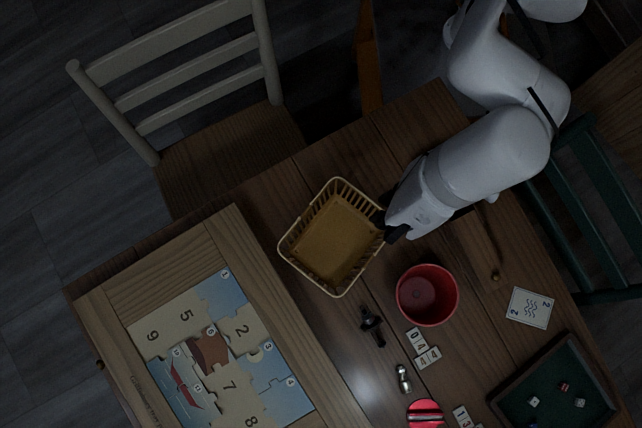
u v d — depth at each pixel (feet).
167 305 2.968
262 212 3.205
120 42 5.873
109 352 2.885
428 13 4.065
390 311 3.153
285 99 5.850
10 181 5.569
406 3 4.069
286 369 2.923
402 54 3.998
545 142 1.588
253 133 4.271
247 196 3.215
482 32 1.606
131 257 3.127
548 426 3.061
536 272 3.228
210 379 2.918
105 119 5.726
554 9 1.820
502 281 3.081
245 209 3.203
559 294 3.214
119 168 5.651
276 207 3.213
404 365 3.109
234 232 3.022
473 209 3.162
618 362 5.583
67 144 5.664
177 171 4.197
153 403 2.856
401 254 3.206
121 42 5.873
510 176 1.589
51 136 5.669
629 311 5.678
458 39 1.699
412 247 3.215
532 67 1.637
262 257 3.009
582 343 3.174
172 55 5.873
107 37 5.876
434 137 3.325
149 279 2.959
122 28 5.901
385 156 3.291
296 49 5.946
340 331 3.123
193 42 5.907
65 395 5.254
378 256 3.198
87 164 5.641
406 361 3.113
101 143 5.683
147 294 2.946
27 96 5.727
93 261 5.488
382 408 3.065
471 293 3.191
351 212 3.218
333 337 3.116
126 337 2.904
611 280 3.352
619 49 5.871
